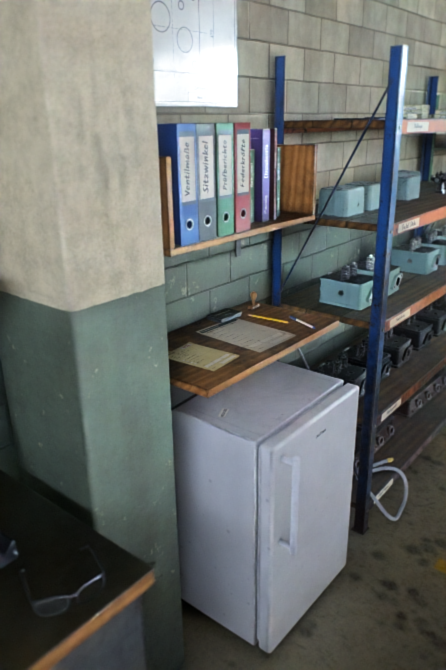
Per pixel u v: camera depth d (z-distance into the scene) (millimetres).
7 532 1312
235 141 1671
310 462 1858
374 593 2226
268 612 1868
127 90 1269
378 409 2455
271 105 2252
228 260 2243
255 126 2202
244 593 1918
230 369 1737
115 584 1161
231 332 2037
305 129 2420
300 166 2054
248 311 2259
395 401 2527
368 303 2428
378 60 2846
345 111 2700
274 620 1896
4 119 1236
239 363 1779
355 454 2695
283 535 1816
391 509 2704
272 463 1674
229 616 2007
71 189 1210
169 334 2028
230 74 2028
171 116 1857
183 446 1907
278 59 2171
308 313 2409
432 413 3285
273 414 1844
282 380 2082
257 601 1906
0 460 1623
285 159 2084
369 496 2509
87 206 1251
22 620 1078
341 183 2811
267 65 2182
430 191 3020
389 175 2025
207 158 1594
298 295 2593
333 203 2283
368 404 2340
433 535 2530
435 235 3305
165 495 1673
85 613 1093
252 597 1898
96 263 1302
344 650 1987
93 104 1208
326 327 2081
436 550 2442
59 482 1530
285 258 2558
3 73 1194
